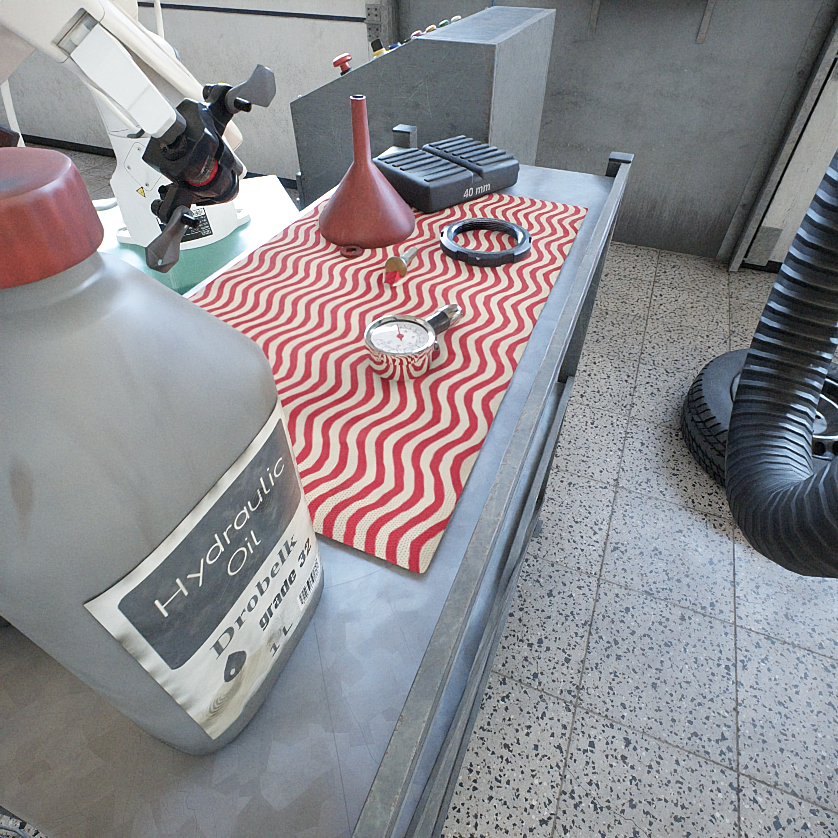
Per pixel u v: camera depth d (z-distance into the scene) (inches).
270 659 9.21
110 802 8.57
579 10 79.48
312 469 13.59
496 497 12.11
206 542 6.54
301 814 8.48
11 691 9.78
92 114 124.23
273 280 20.53
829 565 14.98
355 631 10.63
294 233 23.52
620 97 84.62
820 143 76.98
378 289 20.06
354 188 21.85
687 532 52.97
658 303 83.97
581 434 62.81
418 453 14.02
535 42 40.15
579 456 60.27
